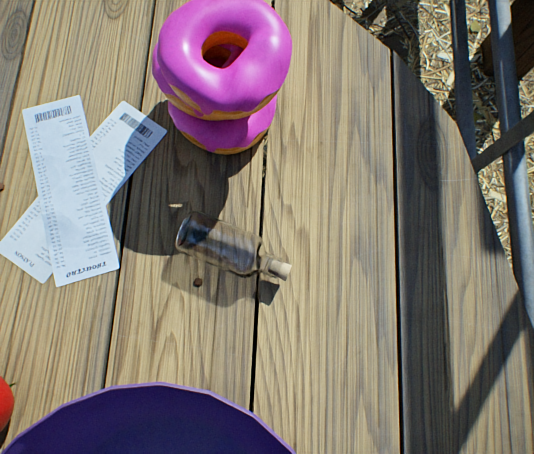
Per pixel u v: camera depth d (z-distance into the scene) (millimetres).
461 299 383
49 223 391
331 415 357
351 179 408
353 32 447
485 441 355
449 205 404
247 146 399
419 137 420
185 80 303
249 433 331
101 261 384
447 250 393
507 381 367
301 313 377
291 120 422
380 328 375
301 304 379
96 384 360
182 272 384
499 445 354
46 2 449
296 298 380
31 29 441
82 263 383
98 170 405
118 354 366
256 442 332
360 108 426
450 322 378
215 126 380
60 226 390
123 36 441
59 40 438
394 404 360
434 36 1174
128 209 409
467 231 398
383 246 393
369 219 399
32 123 415
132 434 348
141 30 443
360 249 392
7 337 368
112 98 424
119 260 390
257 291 998
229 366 365
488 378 367
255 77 306
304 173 408
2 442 348
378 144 417
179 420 351
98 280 381
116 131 415
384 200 403
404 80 435
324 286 383
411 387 364
